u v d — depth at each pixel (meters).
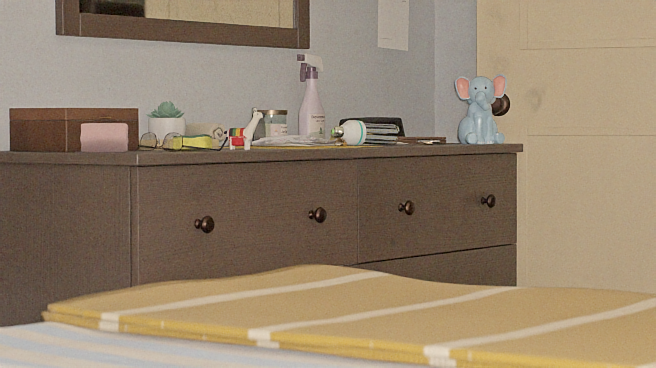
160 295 1.993
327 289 2.123
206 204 3.053
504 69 4.152
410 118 4.472
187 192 3.008
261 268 3.191
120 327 1.826
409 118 4.468
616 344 1.618
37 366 1.621
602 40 4.052
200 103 3.757
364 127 3.693
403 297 2.051
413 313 1.883
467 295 2.059
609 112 4.055
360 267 3.466
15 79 3.293
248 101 3.899
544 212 4.126
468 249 3.852
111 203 2.938
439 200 3.715
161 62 3.646
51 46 3.372
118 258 2.932
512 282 3.994
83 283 2.988
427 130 4.544
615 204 4.058
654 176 4.019
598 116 4.066
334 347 1.649
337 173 3.391
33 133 3.124
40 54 3.347
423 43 4.518
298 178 3.282
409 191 3.614
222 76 3.819
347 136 3.681
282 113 3.840
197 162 3.012
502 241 3.951
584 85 4.076
